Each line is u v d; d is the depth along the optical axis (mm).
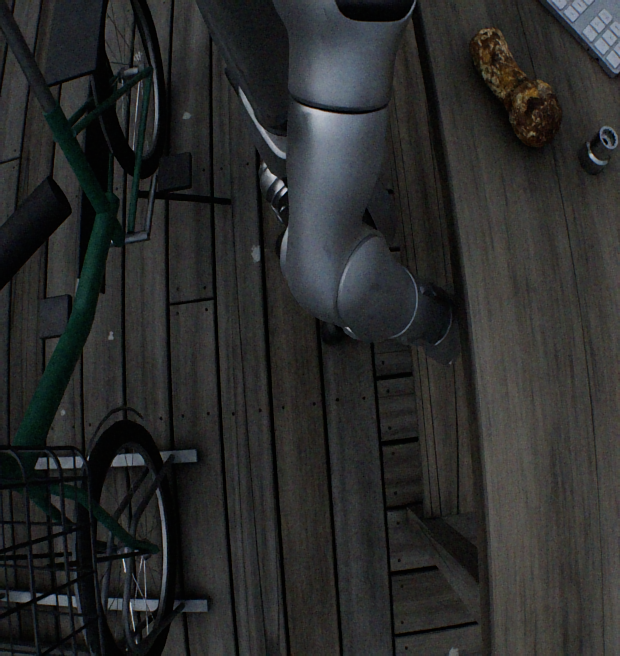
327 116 279
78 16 895
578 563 411
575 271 450
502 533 422
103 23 990
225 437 1315
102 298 1400
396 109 1155
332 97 272
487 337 448
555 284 450
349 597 1230
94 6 895
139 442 1123
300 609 1236
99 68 995
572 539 415
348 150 289
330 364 1321
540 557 415
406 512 1252
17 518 1325
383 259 365
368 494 1265
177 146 1451
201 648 1236
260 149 635
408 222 1112
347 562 1244
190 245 1401
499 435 435
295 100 293
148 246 1412
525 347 444
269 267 1374
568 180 464
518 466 429
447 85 488
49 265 1433
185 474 1308
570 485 422
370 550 1244
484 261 459
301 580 1247
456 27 499
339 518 1262
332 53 258
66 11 901
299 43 267
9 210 1477
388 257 375
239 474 1298
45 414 721
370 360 1315
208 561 1270
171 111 1472
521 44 490
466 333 459
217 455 1309
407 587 1222
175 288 1385
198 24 1516
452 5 503
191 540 1281
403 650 1198
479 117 481
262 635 1231
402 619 1211
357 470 1276
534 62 486
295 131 299
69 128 848
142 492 1311
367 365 1313
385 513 1293
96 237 982
